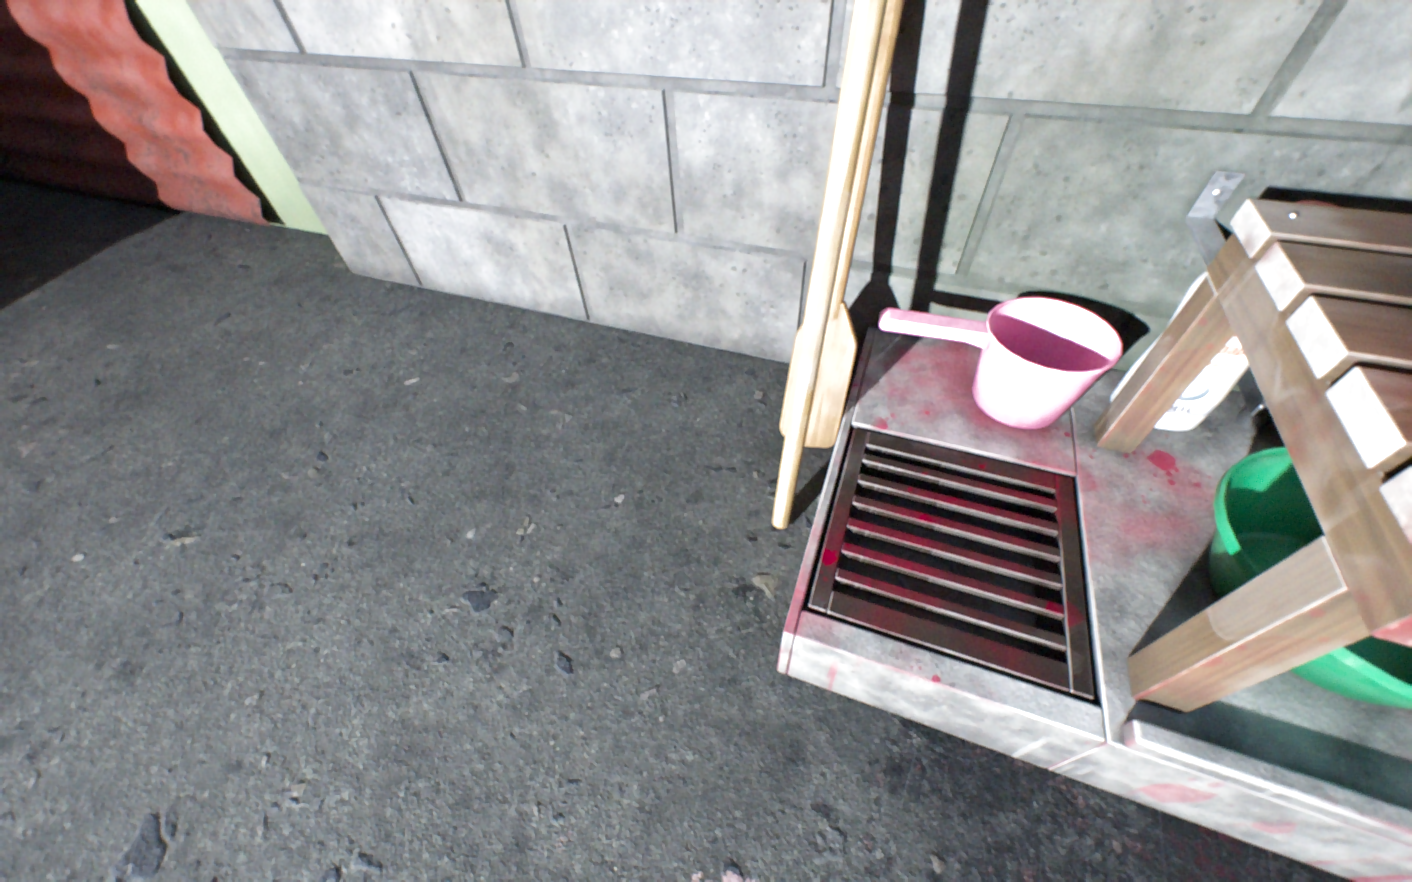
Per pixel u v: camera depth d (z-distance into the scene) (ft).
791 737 1.715
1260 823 1.380
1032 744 1.531
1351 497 0.955
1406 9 1.350
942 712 1.595
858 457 2.023
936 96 1.839
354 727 1.785
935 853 1.506
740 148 2.185
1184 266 1.929
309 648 1.972
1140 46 1.566
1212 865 1.466
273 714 1.823
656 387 2.854
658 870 1.505
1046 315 2.086
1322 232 1.301
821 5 1.759
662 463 2.500
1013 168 1.899
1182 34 1.519
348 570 2.184
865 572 2.012
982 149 1.890
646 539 2.228
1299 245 1.266
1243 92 1.558
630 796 1.625
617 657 1.907
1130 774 1.444
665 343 3.104
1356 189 1.622
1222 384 1.857
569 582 2.110
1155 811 1.551
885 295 2.428
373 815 1.618
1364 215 1.347
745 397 2.776
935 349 2.421
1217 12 1.466
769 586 2.066
